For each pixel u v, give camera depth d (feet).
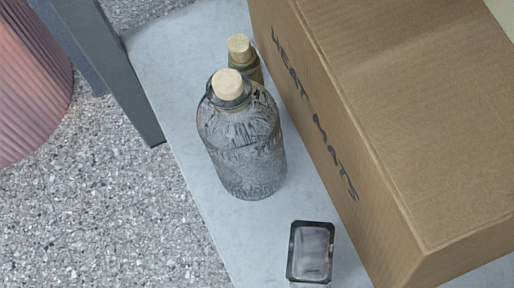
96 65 1.878
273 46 1.587
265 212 1.704
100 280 2.300
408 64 1.113
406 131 1.059
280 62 1.584
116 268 2.318
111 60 1.891
